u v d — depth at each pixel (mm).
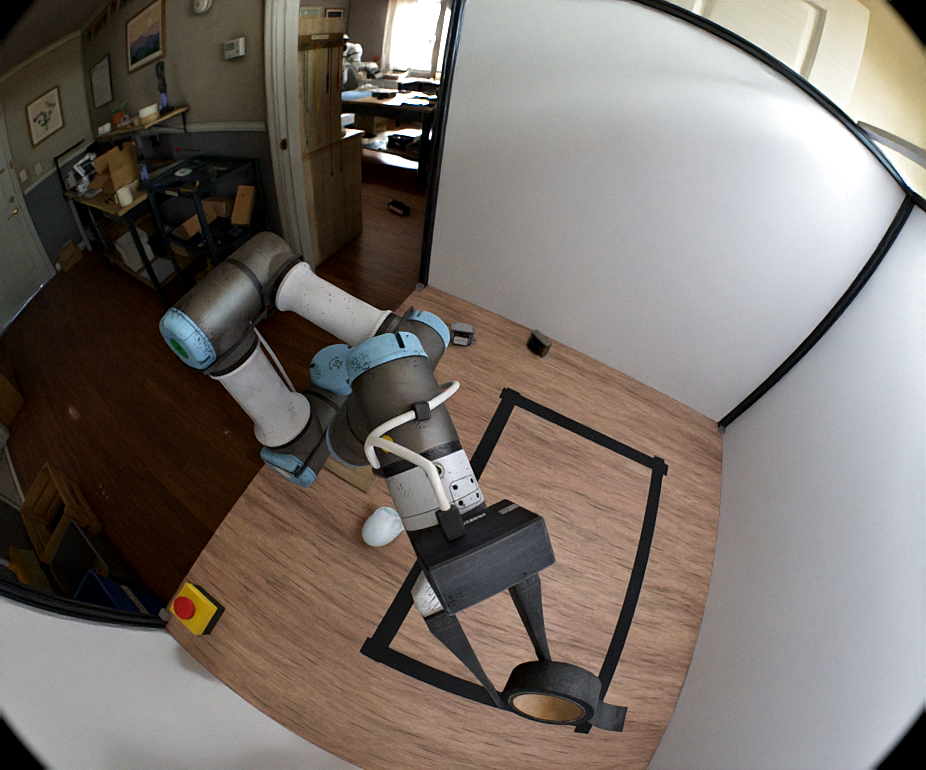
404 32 3492
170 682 248
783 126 320
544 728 395
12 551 390
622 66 404
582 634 512
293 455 442
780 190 405
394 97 2755
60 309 1618
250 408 383
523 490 676
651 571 592
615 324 811
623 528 647
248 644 418
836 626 204
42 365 1313
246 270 326
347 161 1879
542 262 785
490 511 204
